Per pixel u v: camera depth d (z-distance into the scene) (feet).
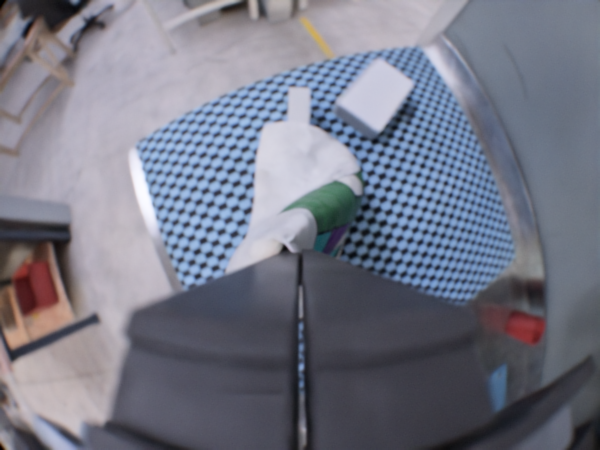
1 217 1.516
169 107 3.958
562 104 0.568
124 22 3.899
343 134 1.189
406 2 4.502
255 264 0.238
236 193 1.143
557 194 0.845
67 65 3.704
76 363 3.517
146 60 3.940
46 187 3.630
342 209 0.551
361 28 4.315
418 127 1.224
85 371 3.537
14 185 3.444
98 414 3.457
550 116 0.692
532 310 1.209
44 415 2.942
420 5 4.541
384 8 4.414
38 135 3.596
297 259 0.274
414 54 1.252
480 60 0.971
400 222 1.194
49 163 3.650
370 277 0.175
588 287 0.651
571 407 0.529
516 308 1.252
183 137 1.132
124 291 3.773
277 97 1.173
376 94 1.071
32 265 2.456
